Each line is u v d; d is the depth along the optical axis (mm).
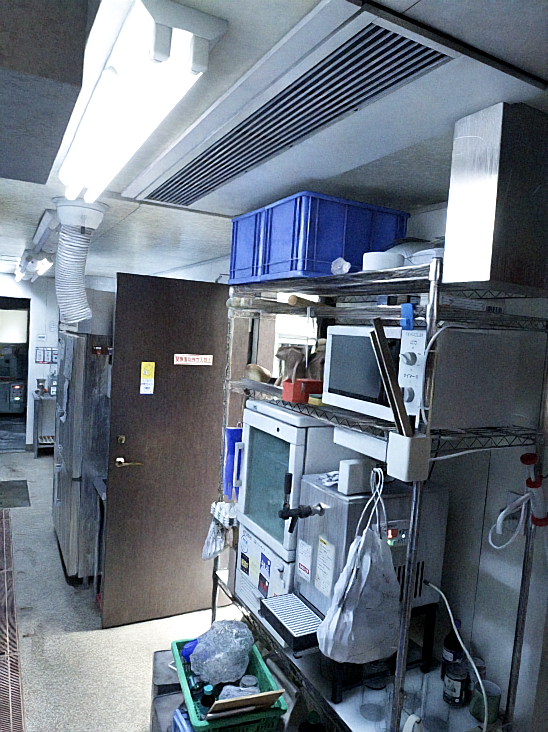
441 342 1334
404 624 1312
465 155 1169
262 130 1339
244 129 1342
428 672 1772
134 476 3066
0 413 9513
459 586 1844
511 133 1100
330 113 1237
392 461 1247
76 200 2295
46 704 2419
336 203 1781
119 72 1031
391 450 1251
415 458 1212
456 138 1193
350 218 1812
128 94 1009
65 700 2457
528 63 954
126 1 850
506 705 1569
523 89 1022
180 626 3159
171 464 3166
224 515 2191
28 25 444
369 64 976
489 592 1730
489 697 1529
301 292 2405
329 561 1610
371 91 1089
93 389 3387
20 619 3098
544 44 888
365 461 1601
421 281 1634
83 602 3347
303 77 1046
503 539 1691
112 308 3402
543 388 1501
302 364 1961
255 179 1783
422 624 1995
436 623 1933
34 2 444
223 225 2707
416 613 1714
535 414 1605
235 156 1596
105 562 3028
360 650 1350
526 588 1532
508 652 1656
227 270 3811
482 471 1775
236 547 2329
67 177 1829
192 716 1589
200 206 2240
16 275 6754
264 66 1014
